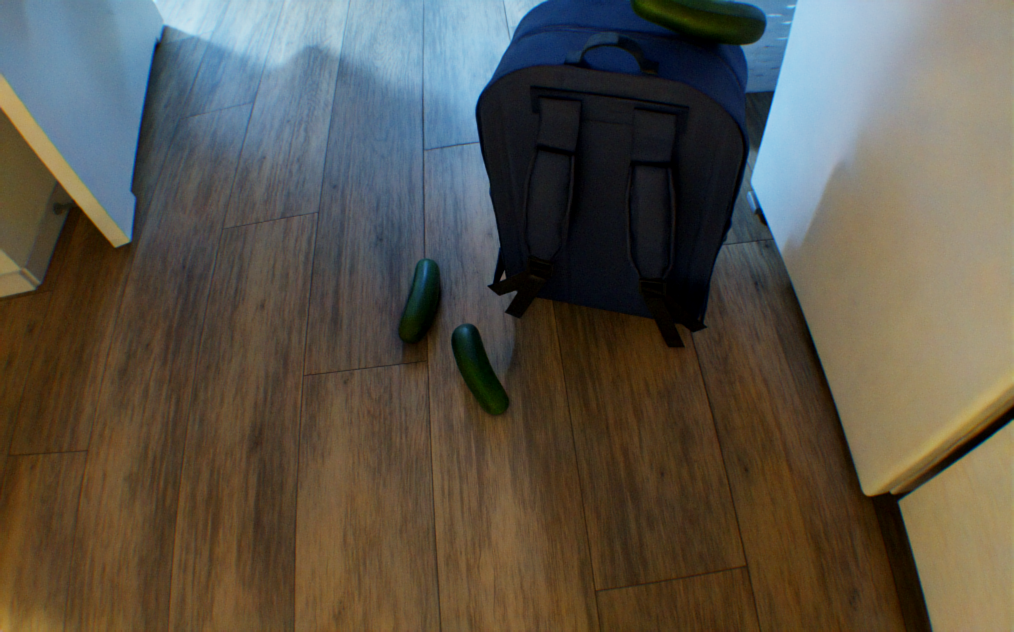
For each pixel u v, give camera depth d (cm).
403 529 82.2
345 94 131.5
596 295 93.8
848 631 69.2
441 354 95.7
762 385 88.2
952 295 51.6
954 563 55.2
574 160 67.0
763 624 71.2
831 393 81.0
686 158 66.4
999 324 45.1
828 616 70.6
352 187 116.0
